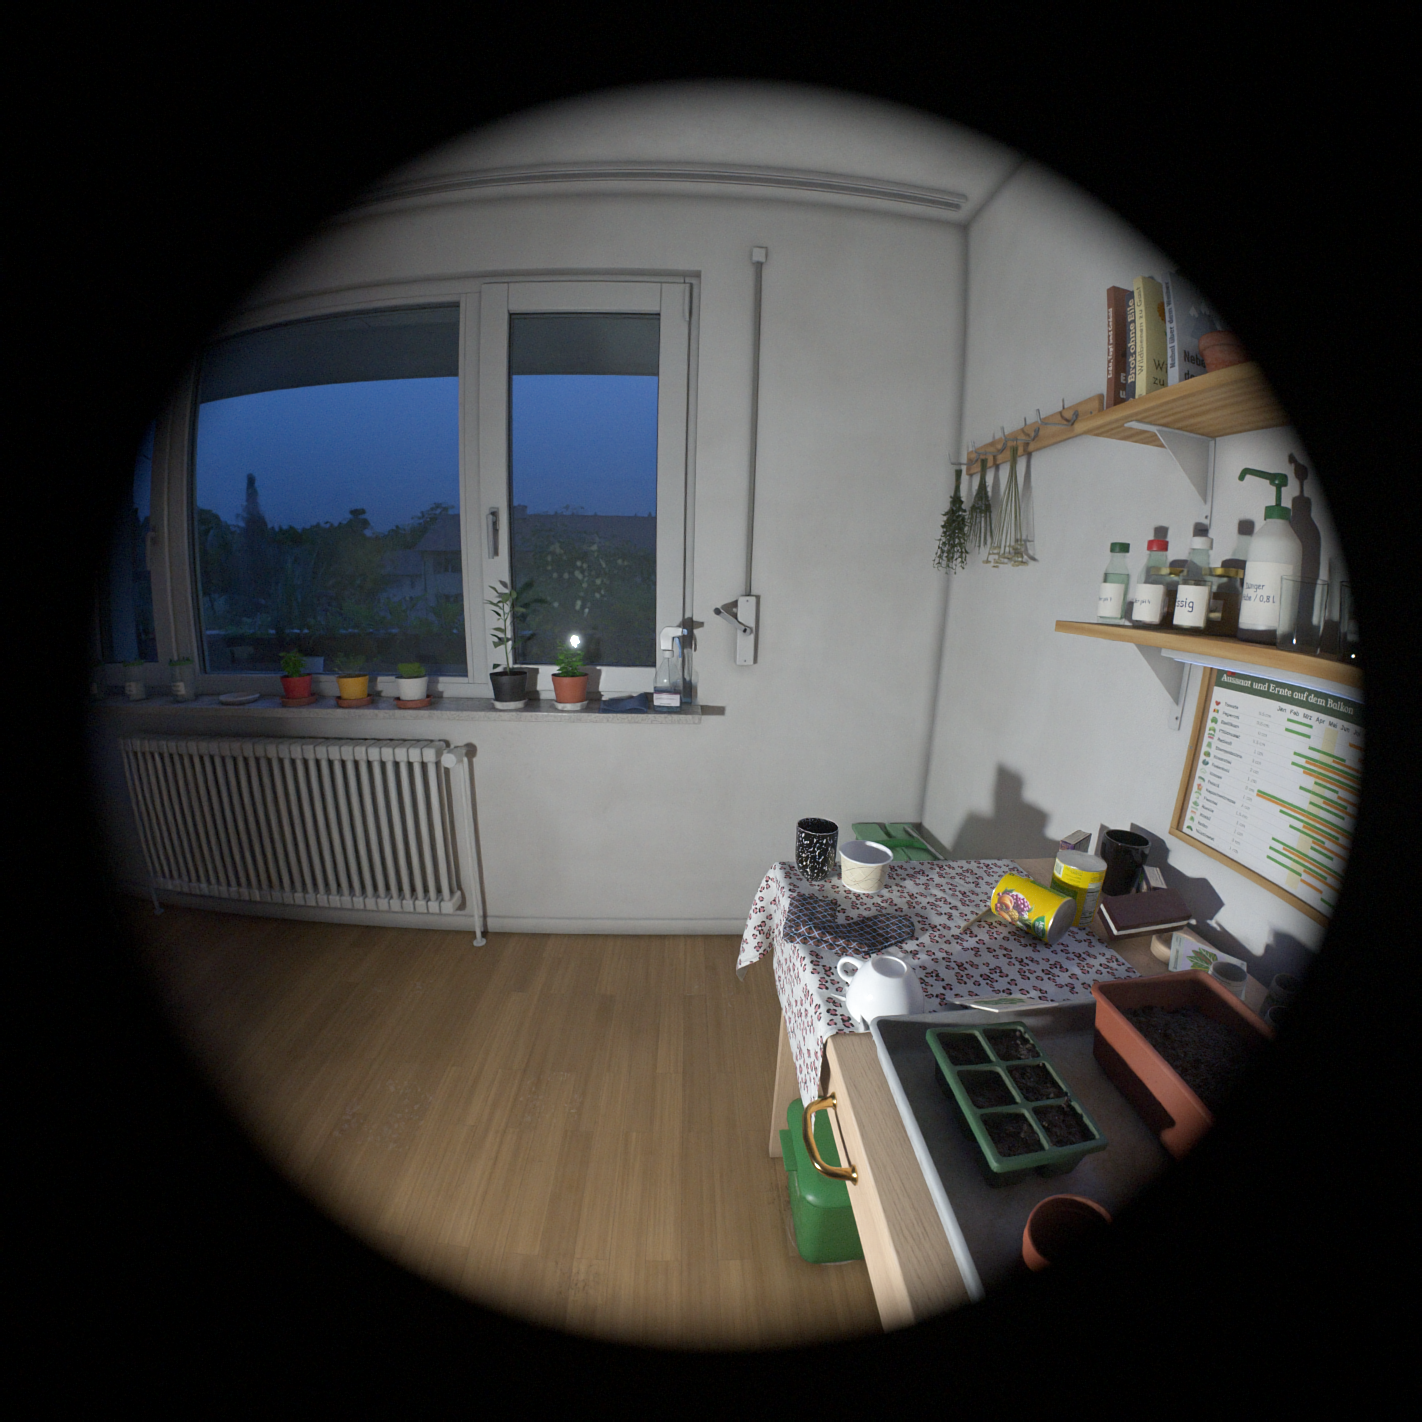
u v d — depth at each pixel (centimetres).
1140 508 95.9
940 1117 50.6
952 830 173.2
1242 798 73.8
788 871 99.4
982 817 155.1
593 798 189.5
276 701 170.0
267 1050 132.3
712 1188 109.5
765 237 152.2
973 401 158.6
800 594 177.4
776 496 170.2
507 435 165.4
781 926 91.7
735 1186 110.1
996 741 148.8
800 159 129.5
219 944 173.0
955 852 170.7
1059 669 122.0
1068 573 118.4
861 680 184.9
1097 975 71.1
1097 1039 55.6
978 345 153.3
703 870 197.8
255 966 165.4
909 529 174.4
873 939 79.4
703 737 186.6
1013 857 138.6
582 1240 96.2
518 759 185.1
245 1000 149.3
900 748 191.1
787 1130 100.9
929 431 167.8
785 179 139.0
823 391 163.7
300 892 180.0
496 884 195.1
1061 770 120.7
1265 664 54.0
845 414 165.6
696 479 167.9
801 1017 74.0
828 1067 64.9
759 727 186.8
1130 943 78.0
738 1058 146.7
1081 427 84.6
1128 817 99.4
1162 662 86.0
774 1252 95.5
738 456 167.0
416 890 181.6
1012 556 128.4
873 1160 46.5
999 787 146.7
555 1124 123.3
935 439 168.4
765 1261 93.6
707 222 150.4
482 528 169.6
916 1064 57.5
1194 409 66.8
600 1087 135.1
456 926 197.1
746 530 172.1
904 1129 49.6
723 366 160.7
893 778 193.5
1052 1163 41.8
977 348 154.0
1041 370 123.9
